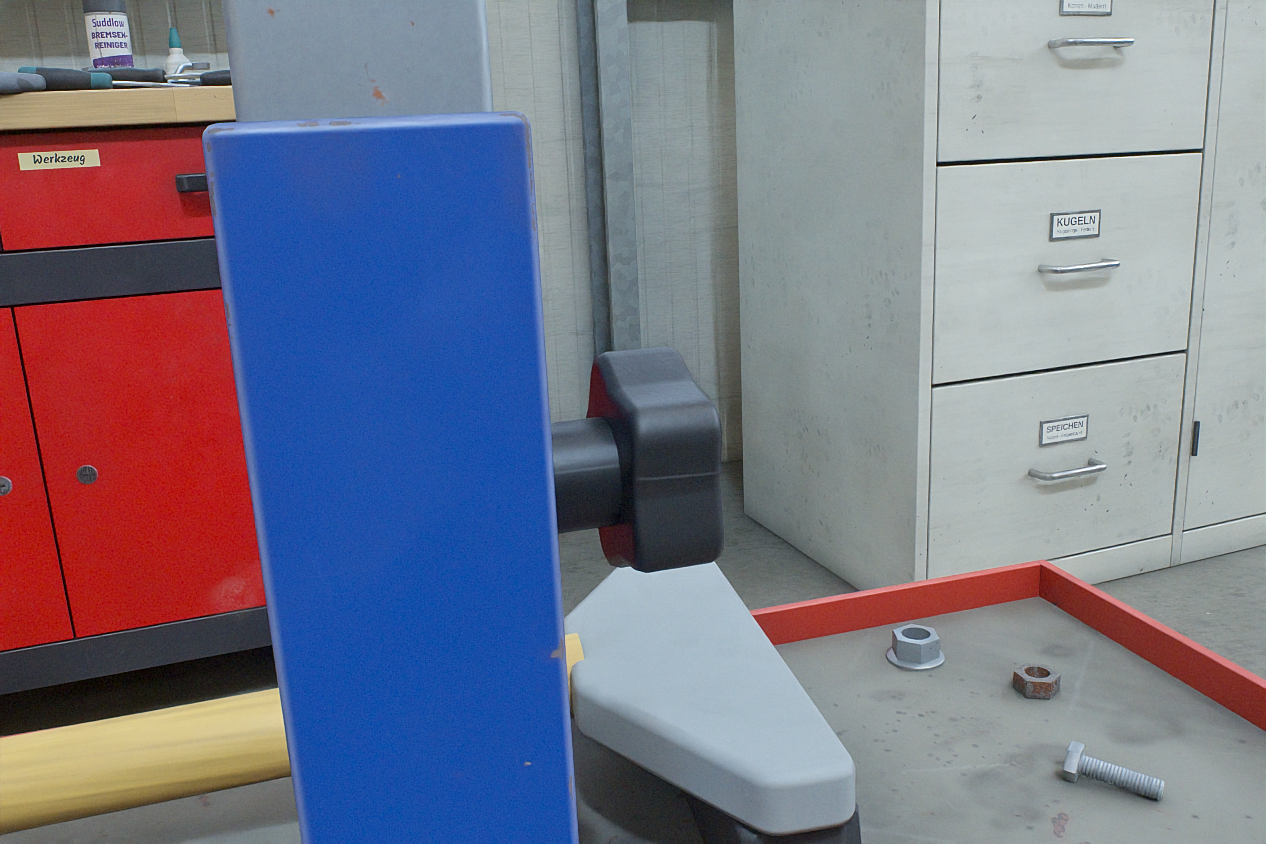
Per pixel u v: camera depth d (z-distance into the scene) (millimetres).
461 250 137
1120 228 1652
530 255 140
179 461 1357
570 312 2363
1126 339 1705
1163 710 341
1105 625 392
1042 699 351
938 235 1537
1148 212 1664
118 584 1364
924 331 1564
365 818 151
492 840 158
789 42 1802
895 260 1596
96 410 1310
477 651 150
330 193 131
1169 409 1772
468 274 138
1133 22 1576
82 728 278
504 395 143
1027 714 343
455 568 147
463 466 144
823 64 1711
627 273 2241
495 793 156
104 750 272
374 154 131
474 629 149
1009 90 1526
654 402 158
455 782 154
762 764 238
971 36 1485
